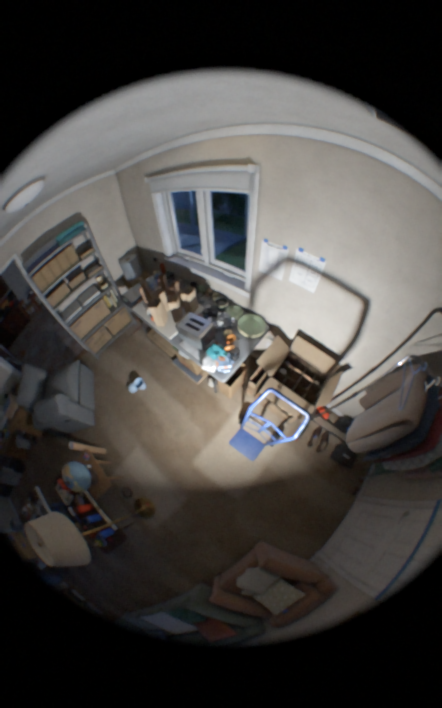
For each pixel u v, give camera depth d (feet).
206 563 3.460
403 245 1.555
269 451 5.873
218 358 4.814
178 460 5.730
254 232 3.511
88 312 6.275
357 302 3.102
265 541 3.995
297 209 2.510
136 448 5.877
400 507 2.083
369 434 3.041
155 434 6.208
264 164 2.010
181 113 0.615
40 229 2.803
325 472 5.258
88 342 7.033
